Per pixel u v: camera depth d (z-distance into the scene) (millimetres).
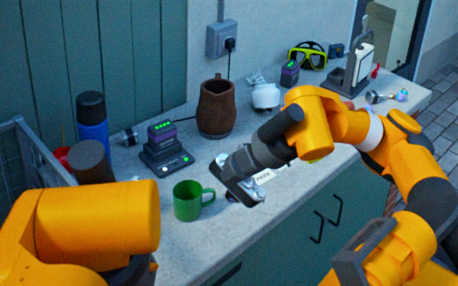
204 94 1439
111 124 1453
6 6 1086
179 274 1052
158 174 1311
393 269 500
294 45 2079
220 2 1612
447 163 2793
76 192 399
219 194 1294
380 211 2086
